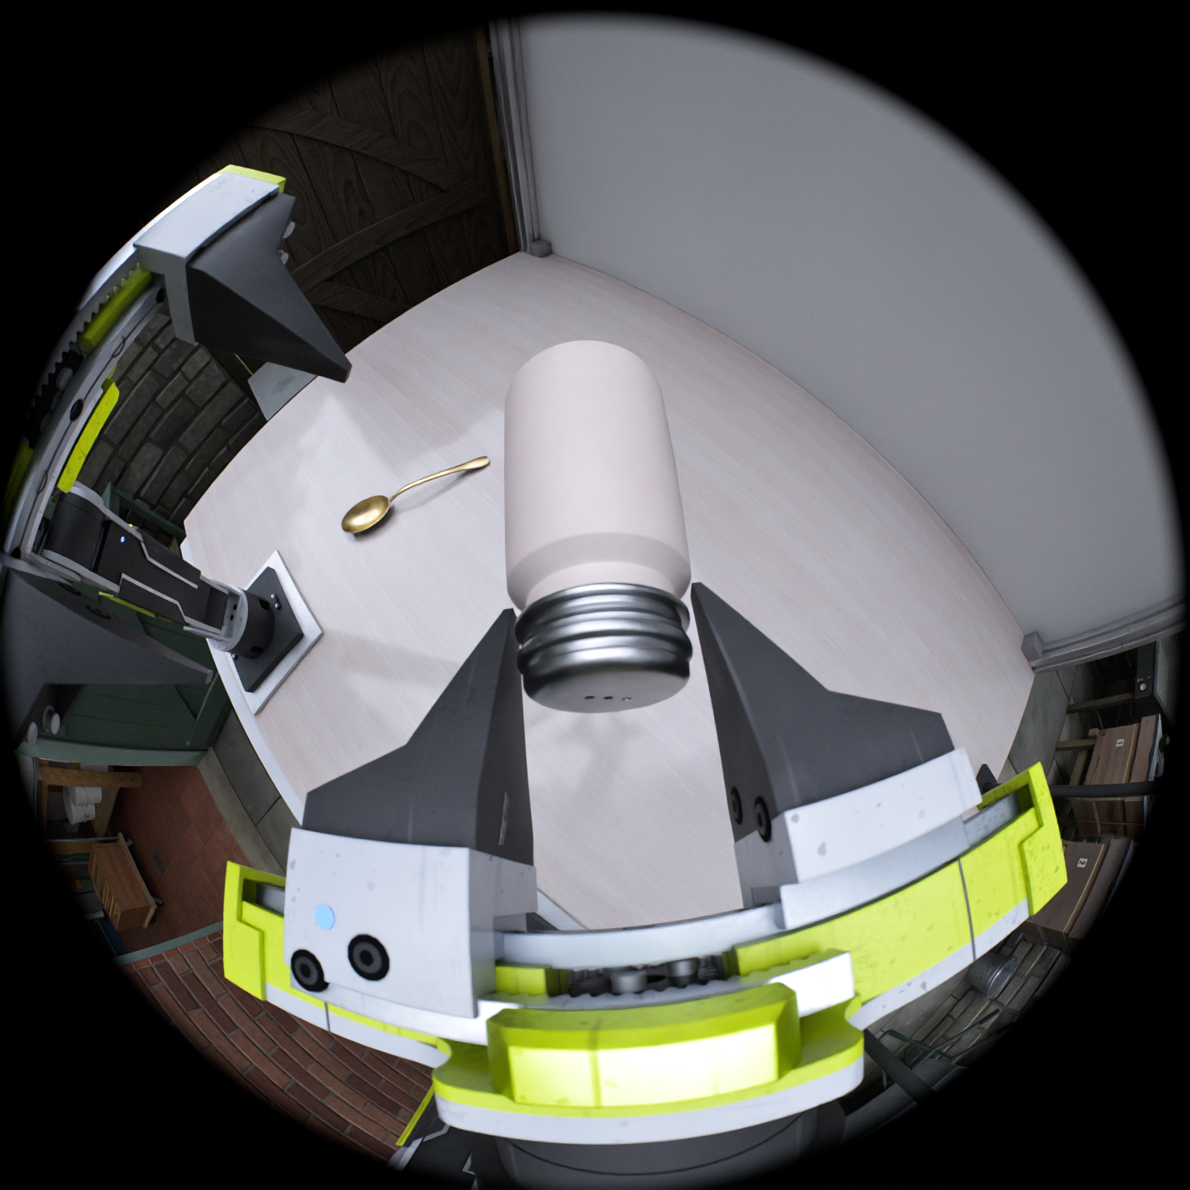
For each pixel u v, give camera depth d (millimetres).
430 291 1019
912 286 297
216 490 573
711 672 90
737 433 567
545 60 207
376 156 462
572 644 75
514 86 277
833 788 51
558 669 75
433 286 1008
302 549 528
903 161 144
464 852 50
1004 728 432
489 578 510
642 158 380
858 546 518
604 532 80
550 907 394
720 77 164
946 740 50
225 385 1198
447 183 670
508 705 85
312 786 436
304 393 624
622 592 78
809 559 512
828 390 559
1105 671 1190
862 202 244
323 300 775
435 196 700
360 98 251
